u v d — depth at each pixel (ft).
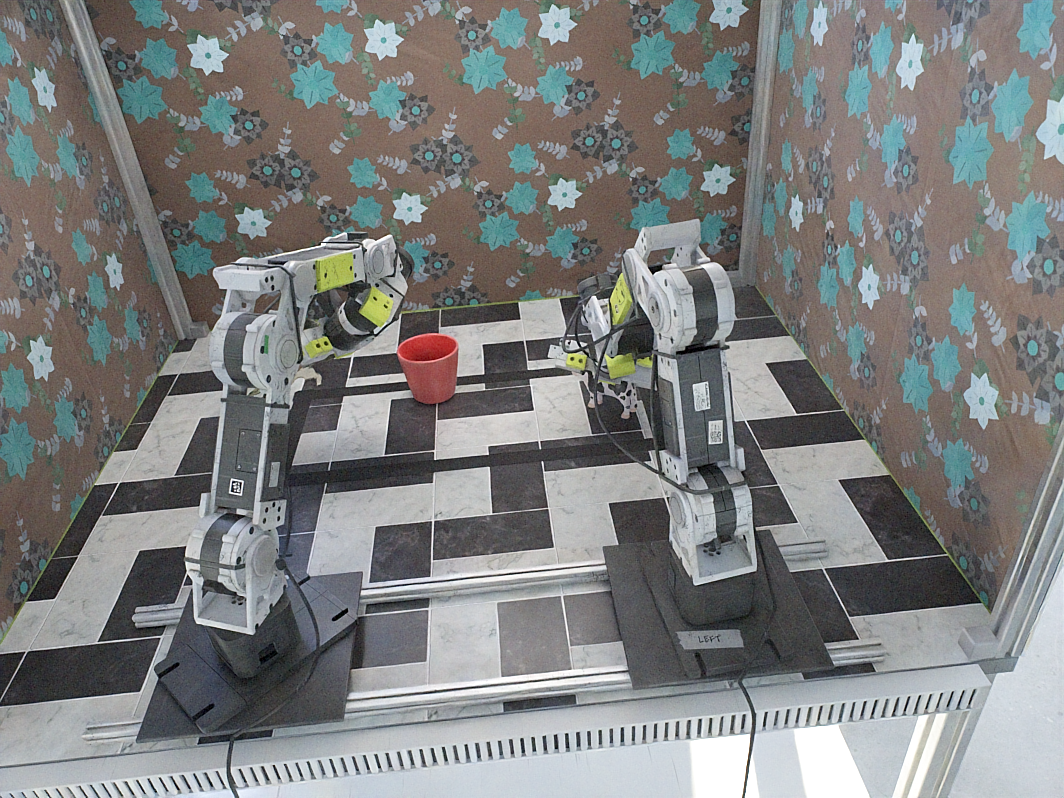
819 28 4.278
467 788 4.741
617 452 4.269
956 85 3.106
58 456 4.030
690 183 5.417
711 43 4.938
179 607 3.475
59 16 4.465
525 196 5.382
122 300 4.882
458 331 5.504
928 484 3.613
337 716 2.941
